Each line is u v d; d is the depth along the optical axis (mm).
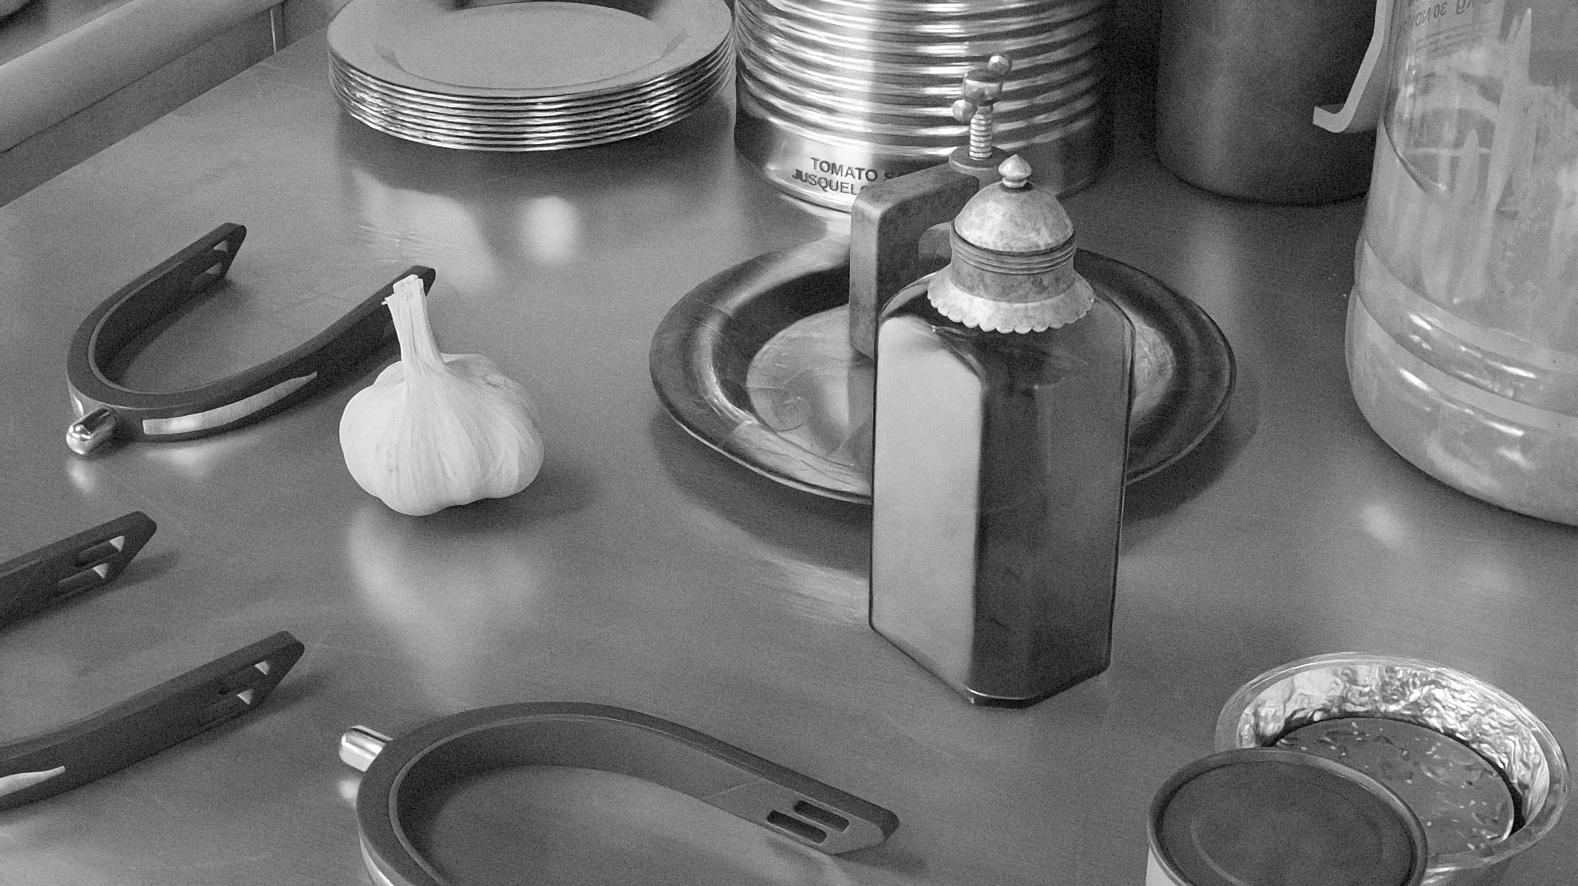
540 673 672
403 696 663
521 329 850
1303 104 914
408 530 736
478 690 665
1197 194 950
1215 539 732
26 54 1087
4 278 885
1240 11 903
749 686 667
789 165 942
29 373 822
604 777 632
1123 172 968
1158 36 1068
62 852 606
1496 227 699
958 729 650
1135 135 1000
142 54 1159
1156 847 466
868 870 600
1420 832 470
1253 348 838
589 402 805
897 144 916
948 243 880
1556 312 698
